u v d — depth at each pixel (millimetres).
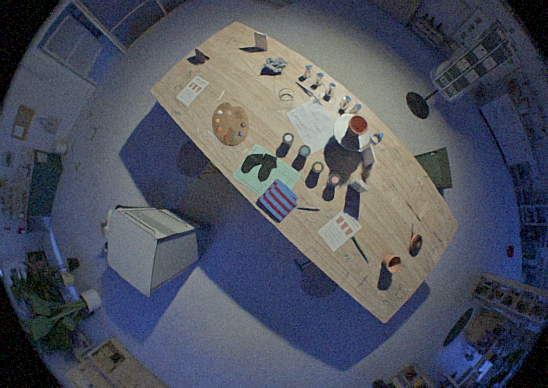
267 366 1589
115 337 1585
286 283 1655
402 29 1835
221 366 1587
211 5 1887
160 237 891
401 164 944
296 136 956
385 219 928
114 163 1740
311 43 1798
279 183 924
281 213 918
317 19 1830
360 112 962
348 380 1552
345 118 846
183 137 1741
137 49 1859
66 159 1771
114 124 1773
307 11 1844
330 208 934
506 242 1611
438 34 1442
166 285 1656
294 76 977
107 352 1287
